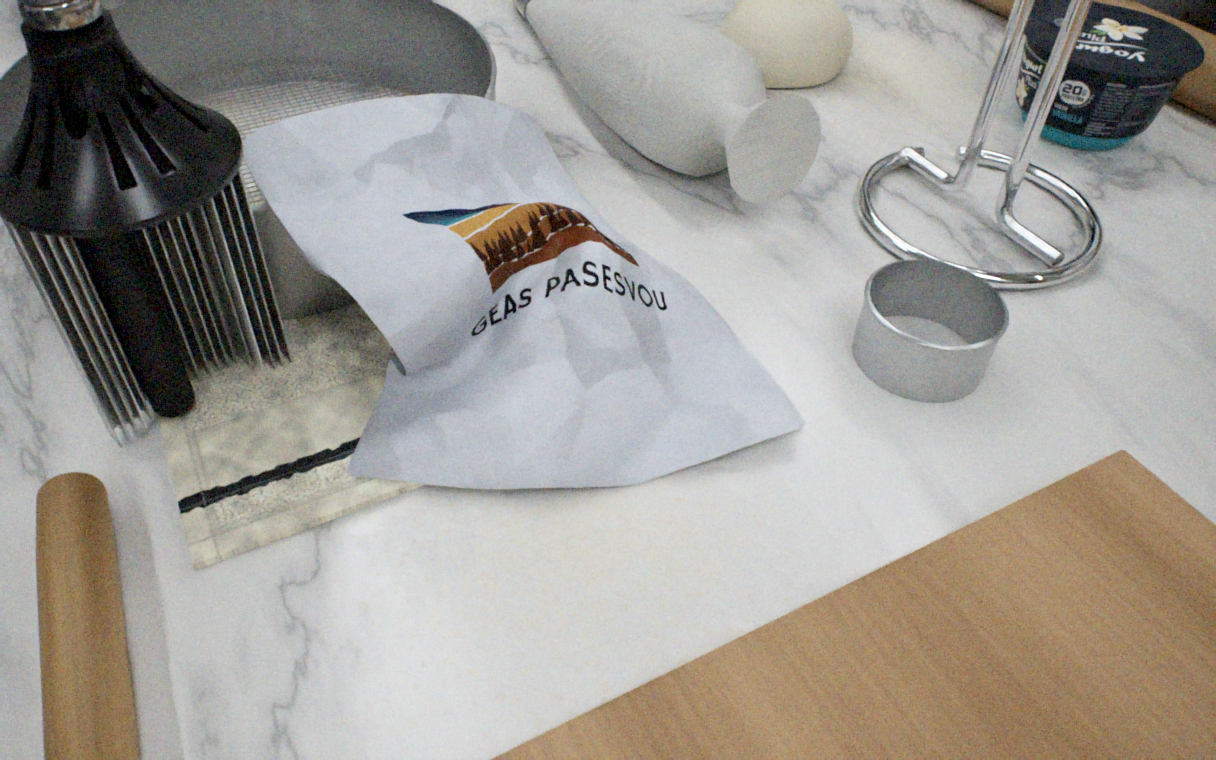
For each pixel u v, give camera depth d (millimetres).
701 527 370
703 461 389
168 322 406
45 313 457
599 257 405
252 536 358
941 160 579
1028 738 298
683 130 514
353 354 433
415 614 340
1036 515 364
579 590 349
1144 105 557
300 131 412
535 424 380
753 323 462
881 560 361
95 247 334
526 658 328
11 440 397
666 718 301
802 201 542
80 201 297
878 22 727
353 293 369
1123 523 362
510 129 491
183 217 375
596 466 378
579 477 376
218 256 389
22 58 504
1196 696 310
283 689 318
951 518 377
